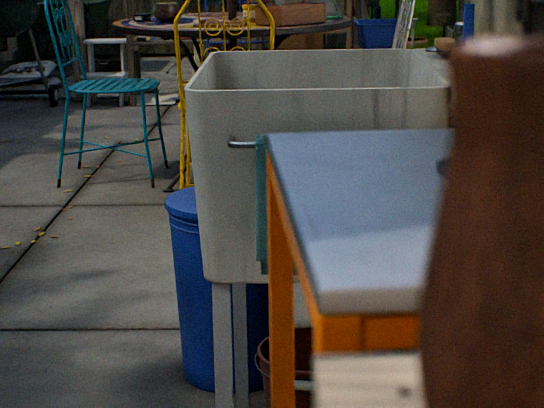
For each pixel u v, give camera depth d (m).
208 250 1.692
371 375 0.500
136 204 4.268
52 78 7.615
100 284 3.276
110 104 6.920
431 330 0.346
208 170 1.642
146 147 4.517
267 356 2.194
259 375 2.467
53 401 2.444
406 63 2.145
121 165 5.020
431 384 0.350
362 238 0.641
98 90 4.468
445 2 10.713
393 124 1.609
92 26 8.451
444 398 0.342
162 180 4.688
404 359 0.518
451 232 0.334
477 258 0.322
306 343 2.255
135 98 6.823
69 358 2.696
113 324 2.931
